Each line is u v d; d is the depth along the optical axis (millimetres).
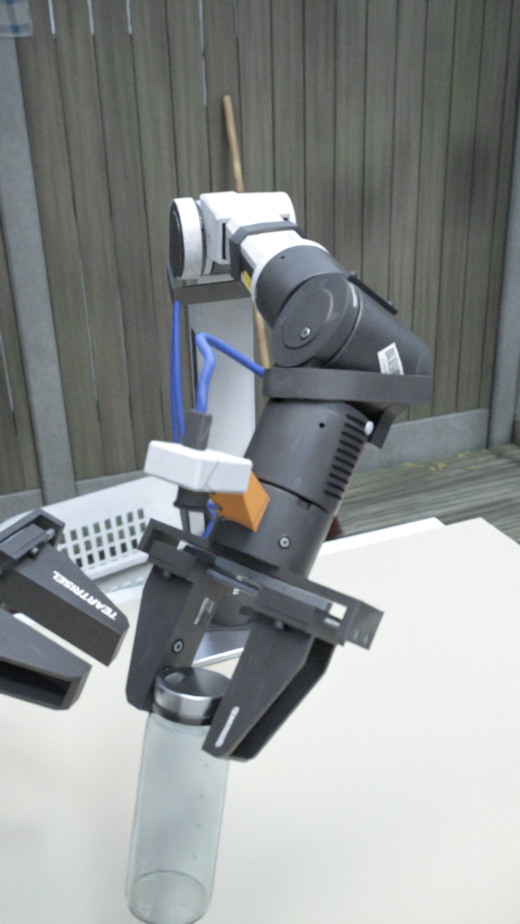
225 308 721
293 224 570
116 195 2350
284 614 392
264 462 420
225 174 2441
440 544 1016
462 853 606
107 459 2642
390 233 2712
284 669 388
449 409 3068
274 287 487
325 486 420
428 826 629
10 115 2157
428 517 2661
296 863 602
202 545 444
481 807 644
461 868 594
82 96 2223
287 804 652
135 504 2341
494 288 2937
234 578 432
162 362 2587
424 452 3095
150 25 2218
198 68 2306
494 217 2833
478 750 699
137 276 2458
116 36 2199
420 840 617
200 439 385
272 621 402
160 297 2507
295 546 413
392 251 2738
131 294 2471
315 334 424
